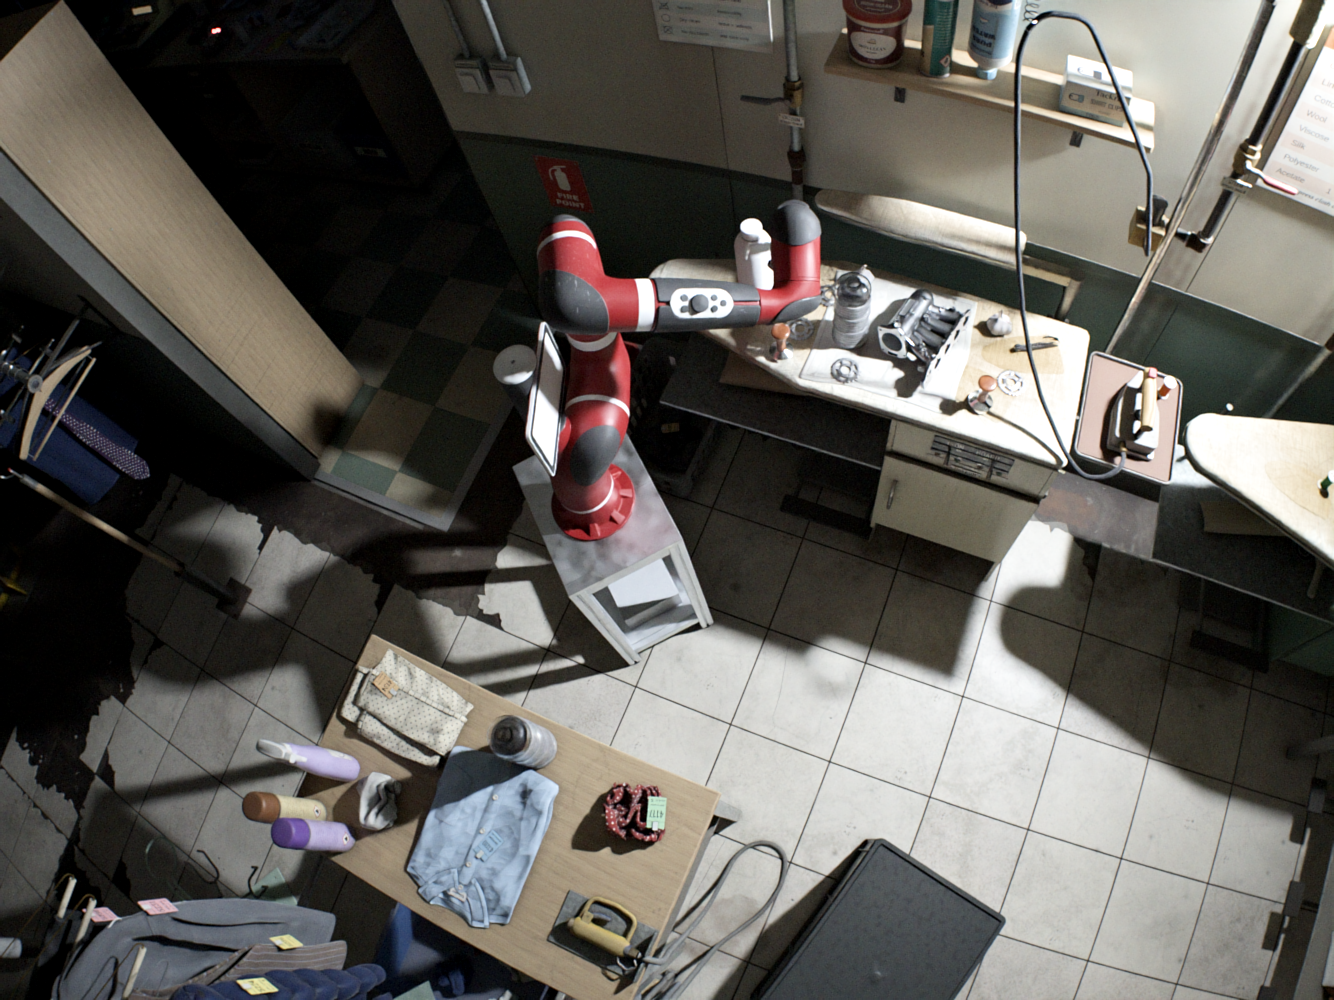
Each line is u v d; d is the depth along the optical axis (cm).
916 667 239.0
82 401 253.1
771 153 187.4
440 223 352.1
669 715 245.1
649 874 143.8
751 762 235.2
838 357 181.5
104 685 281.4
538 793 150.1
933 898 173.9
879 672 240.3
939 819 218.9
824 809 226.0
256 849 244.2
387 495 294.4
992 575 246.7
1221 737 211.2
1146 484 240.3
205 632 282.9
